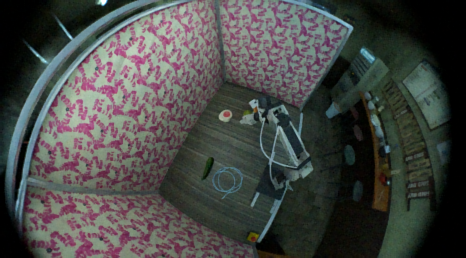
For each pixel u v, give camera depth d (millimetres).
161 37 340
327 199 1104
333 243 570
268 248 785
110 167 343
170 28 345
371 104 659
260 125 957
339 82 1401
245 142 907
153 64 393
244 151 878
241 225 643
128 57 264
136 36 238
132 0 634
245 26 557
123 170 428
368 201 436
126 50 239
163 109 596
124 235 197
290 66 683
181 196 766
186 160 886
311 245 818
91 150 236
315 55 477
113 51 194
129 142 436
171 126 728
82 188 182
